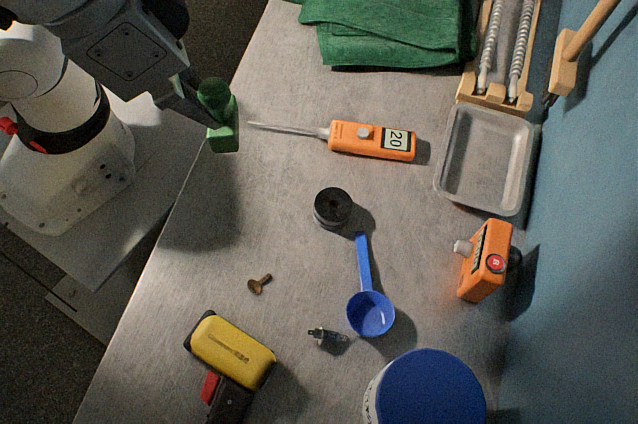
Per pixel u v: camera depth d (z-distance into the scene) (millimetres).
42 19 321
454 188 765
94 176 843
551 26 904
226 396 605
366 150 765
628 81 570
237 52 1899
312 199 748
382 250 724
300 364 658
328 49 822
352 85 829
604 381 440
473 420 545
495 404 654
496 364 673
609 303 470
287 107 806
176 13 375
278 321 677
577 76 731
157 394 633
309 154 776
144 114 939
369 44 830
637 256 449
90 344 1472
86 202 856
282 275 701
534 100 840
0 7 316
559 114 756
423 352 569
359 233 726
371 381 634
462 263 724
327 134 771
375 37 843
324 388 648
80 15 333
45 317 1493
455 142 796
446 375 561
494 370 670
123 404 627
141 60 376
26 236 837
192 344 623
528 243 718
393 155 767
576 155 648
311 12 860
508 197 761
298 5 887
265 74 827
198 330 628
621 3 657
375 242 728
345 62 823
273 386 645
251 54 841
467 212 755
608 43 658
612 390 425
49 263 1554
